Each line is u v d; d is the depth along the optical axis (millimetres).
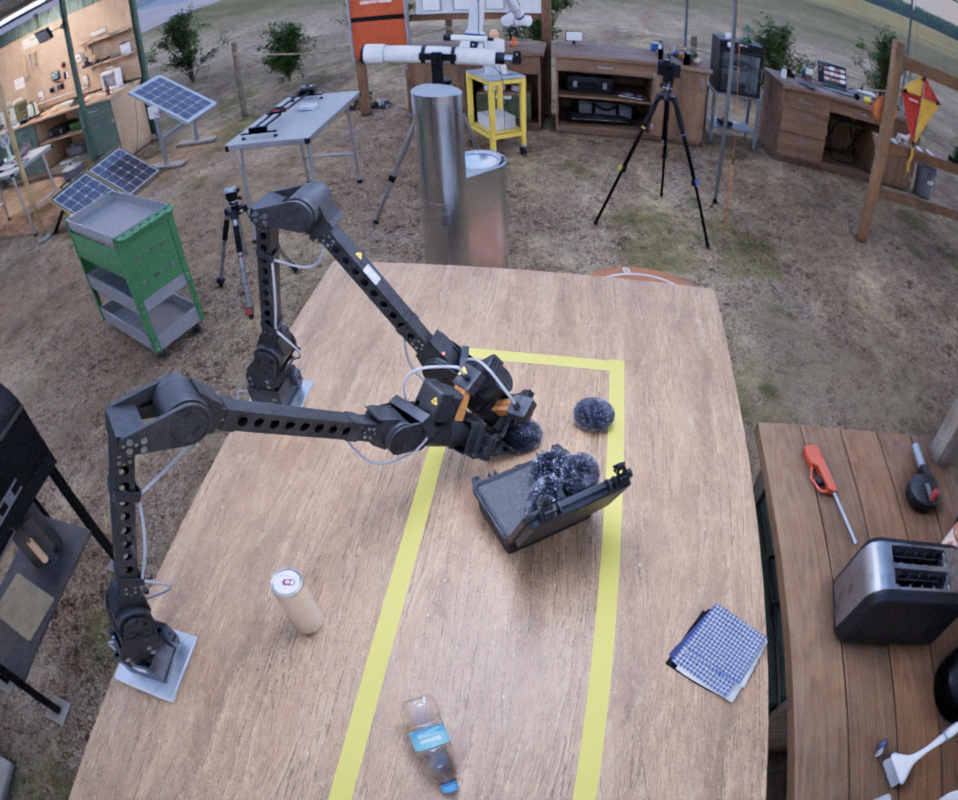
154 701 899
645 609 1018
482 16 4077
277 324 1260
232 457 1323
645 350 1518
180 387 735
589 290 1714
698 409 1361
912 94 2805
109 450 712
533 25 6763
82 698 1672
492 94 4222
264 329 1262
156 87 4997
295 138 3265
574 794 786
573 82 4798
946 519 1101
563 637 993
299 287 3413
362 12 4854
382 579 1094
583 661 957
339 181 4481
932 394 2553
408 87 4948
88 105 5189
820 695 877
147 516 2282
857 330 2949
